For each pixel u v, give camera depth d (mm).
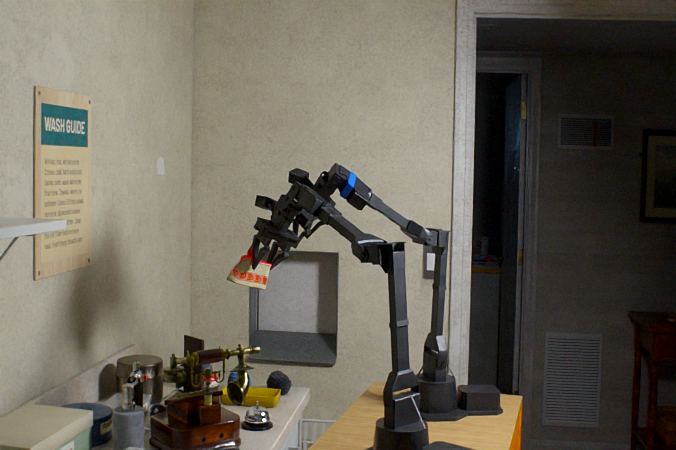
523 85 4858
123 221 2521
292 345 3207
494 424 2148
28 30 1901
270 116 3140
